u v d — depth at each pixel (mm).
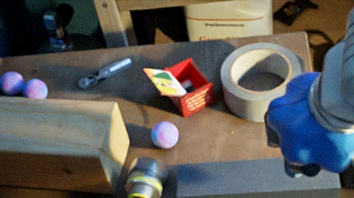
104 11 1179
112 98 997
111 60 1050
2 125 868
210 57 1025
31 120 867
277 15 1563
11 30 1539
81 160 828
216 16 1413
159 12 1648
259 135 914
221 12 1402
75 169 847
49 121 862
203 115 951
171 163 903
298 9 1563
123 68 1031
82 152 822
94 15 1898
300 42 1020
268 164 849
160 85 918
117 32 1215
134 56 1049
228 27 1430
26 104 886
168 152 916
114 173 878
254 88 971
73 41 1437
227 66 946
